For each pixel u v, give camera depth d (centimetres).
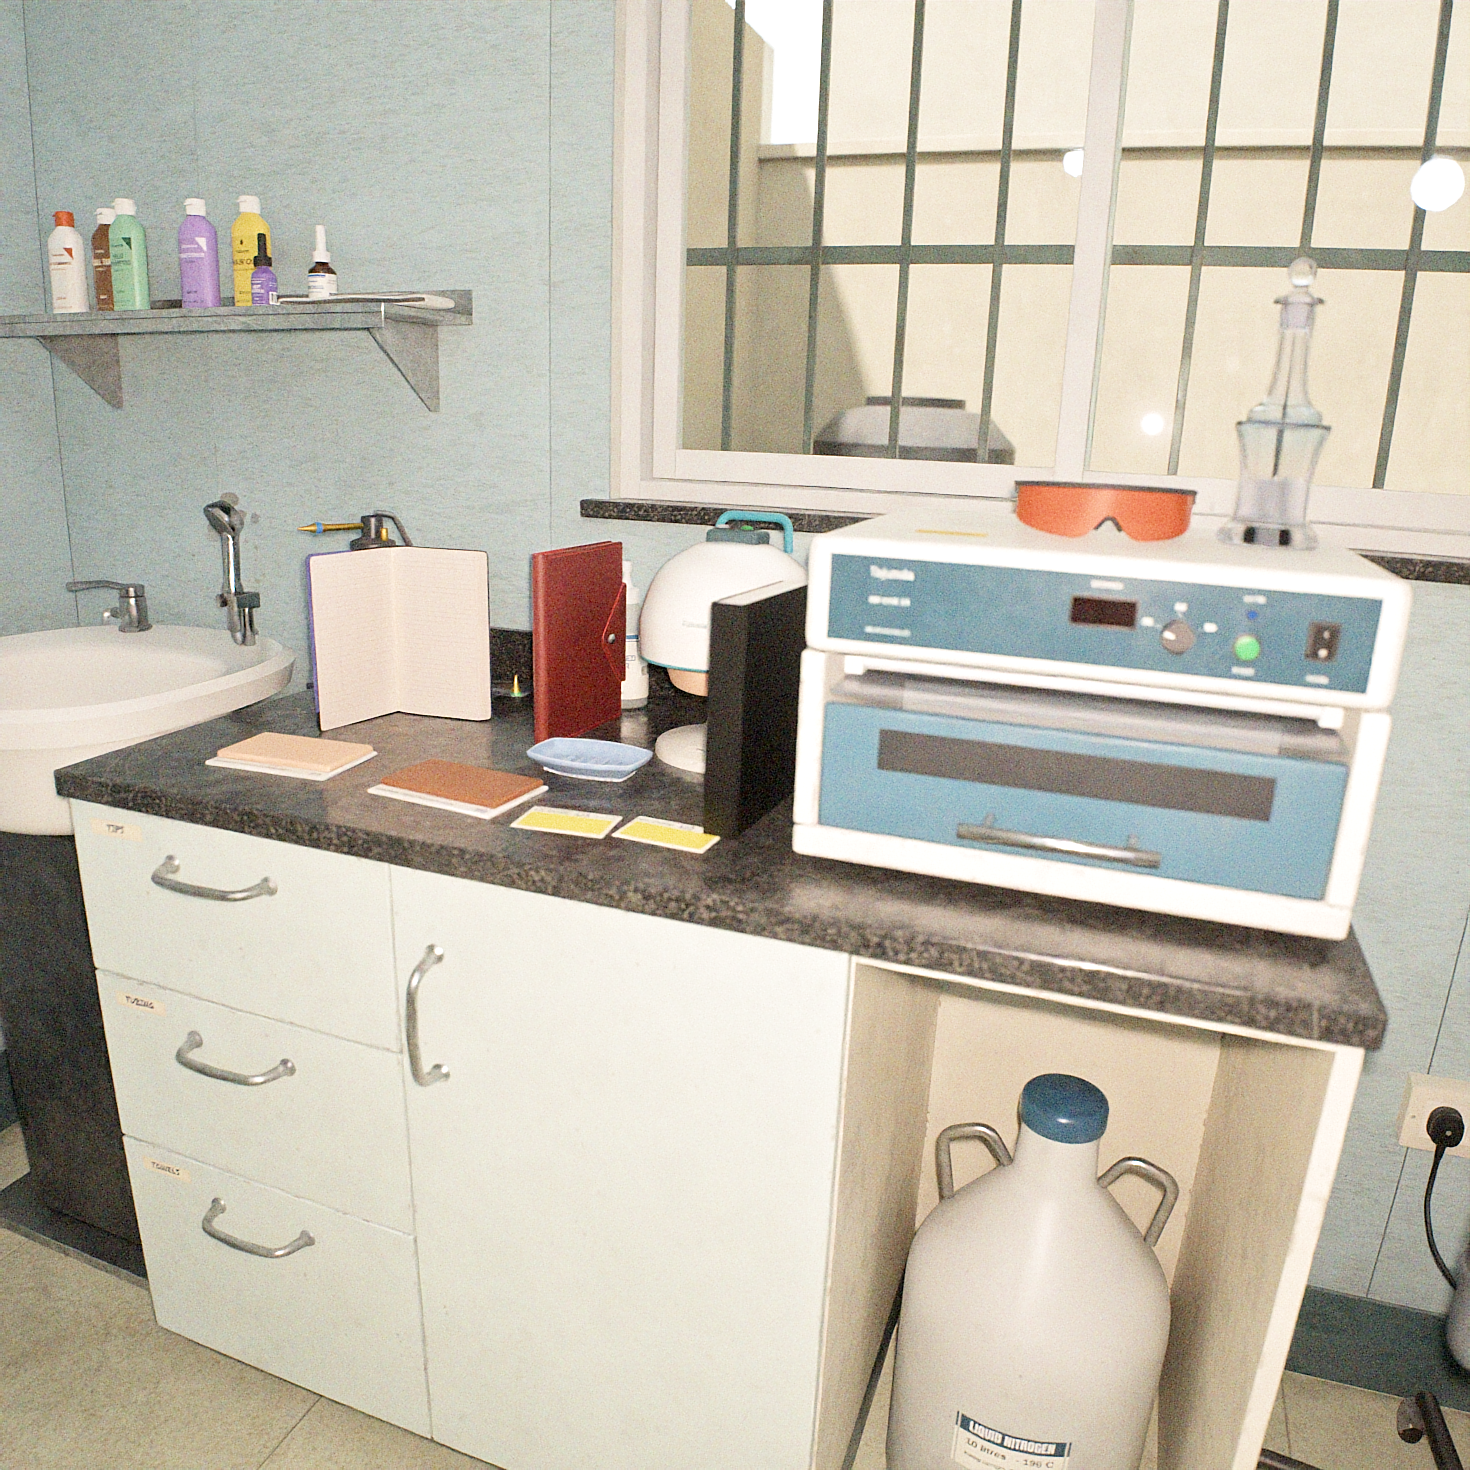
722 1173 97.2
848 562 87.0
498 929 98.9
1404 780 124.4
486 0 138.4
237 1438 131.6
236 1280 126.0
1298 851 80.3
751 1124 94.7
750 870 94.4
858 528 94.0
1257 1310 90.4
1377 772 77.5
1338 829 80.1
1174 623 78.5
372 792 109.6
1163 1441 130.6
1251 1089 110.8
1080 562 81.2
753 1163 95.7
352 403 160.3
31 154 169.4
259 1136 117.7
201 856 109.9
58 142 167.4
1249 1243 98.8
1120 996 79.4
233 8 151.0
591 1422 111.3
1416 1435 132.7
